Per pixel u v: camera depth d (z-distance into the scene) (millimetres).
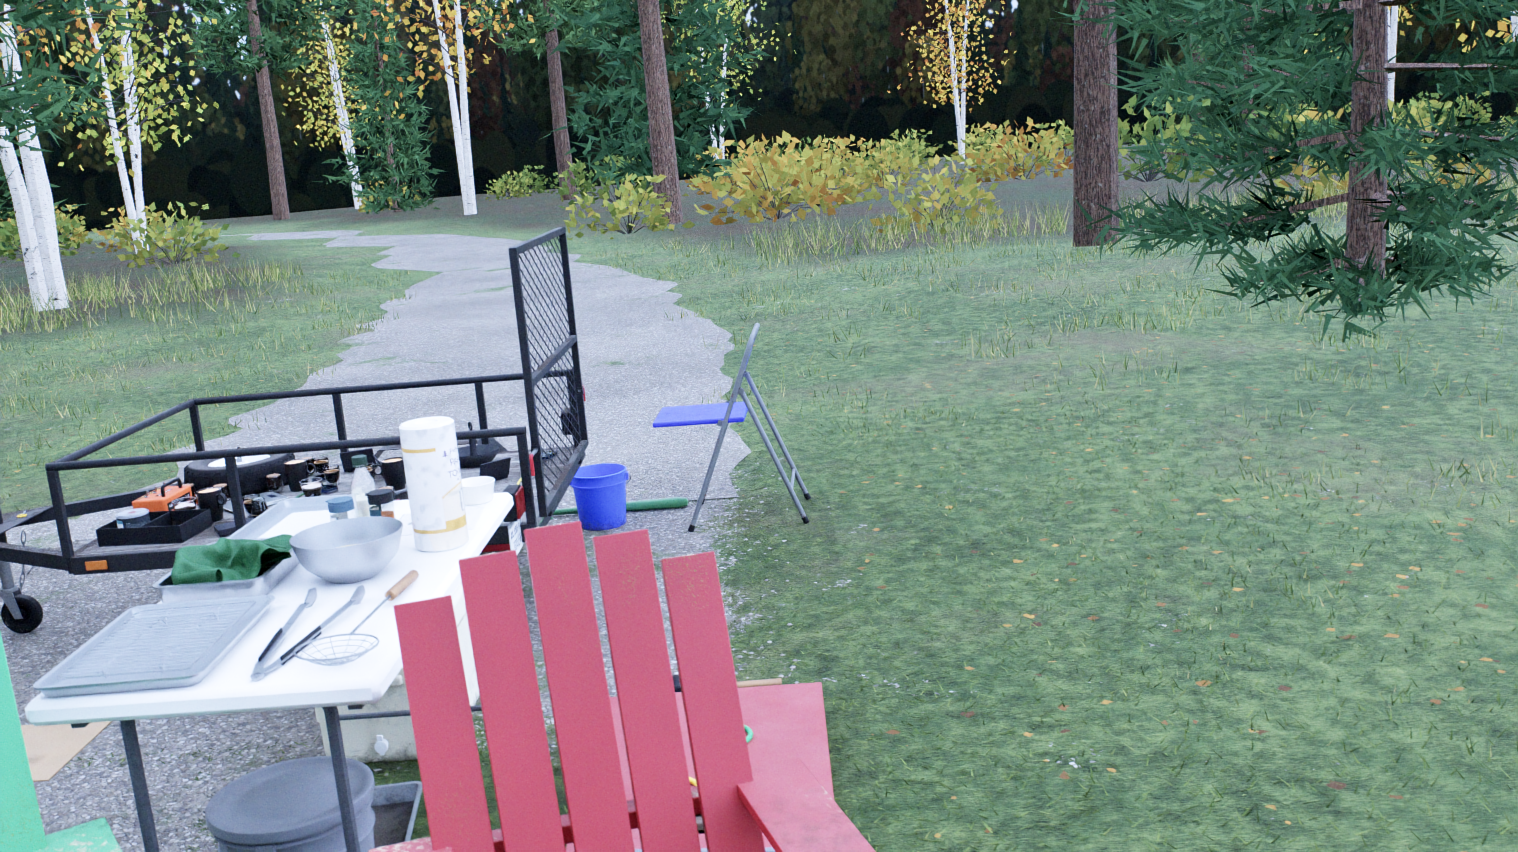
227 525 4409
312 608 2588
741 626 4394
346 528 2861
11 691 2081
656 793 2040
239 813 2564
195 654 2375
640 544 2105
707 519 5685
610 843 2006
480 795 1984
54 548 6065
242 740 3808
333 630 2453
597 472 5810
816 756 3273
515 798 1987
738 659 4115
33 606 4870
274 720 3932
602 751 2026
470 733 2000
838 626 4320
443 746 1986
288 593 2695
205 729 3899
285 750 3719
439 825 1961
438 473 2867
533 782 1997
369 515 3024
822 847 1875
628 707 2053
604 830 2007
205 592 2652
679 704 3646
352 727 3565
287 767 2750
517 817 1982
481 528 3063
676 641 2106
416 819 3263
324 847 2531
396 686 3533
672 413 5650
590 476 5803
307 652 2350
